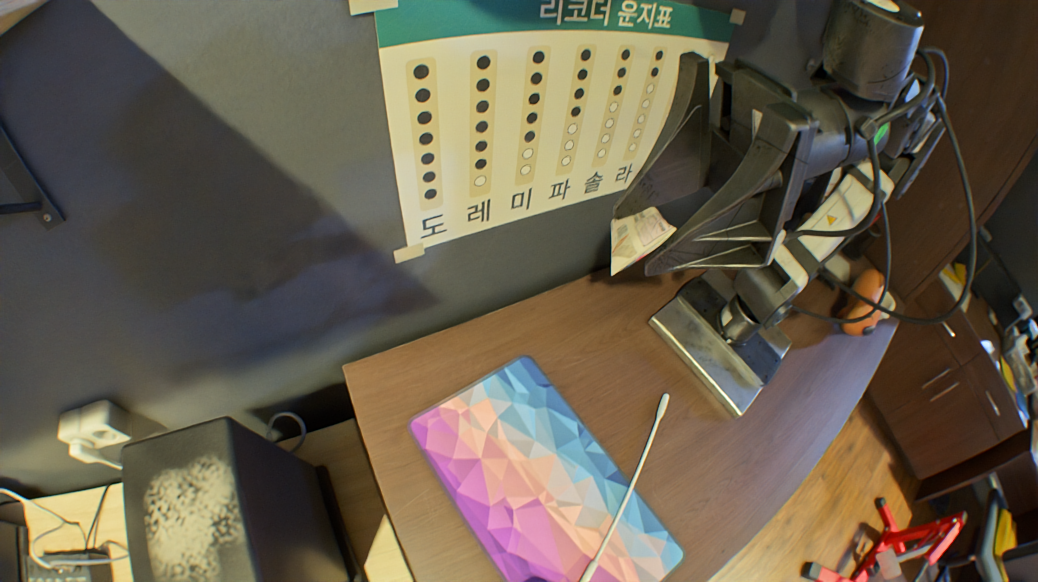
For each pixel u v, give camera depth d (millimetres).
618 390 447
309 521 347
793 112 115
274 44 189
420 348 489
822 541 806
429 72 251
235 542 212
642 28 281
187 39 158
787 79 426
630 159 422
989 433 415
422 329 515
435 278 442
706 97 181
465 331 506
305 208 296
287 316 381
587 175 412
